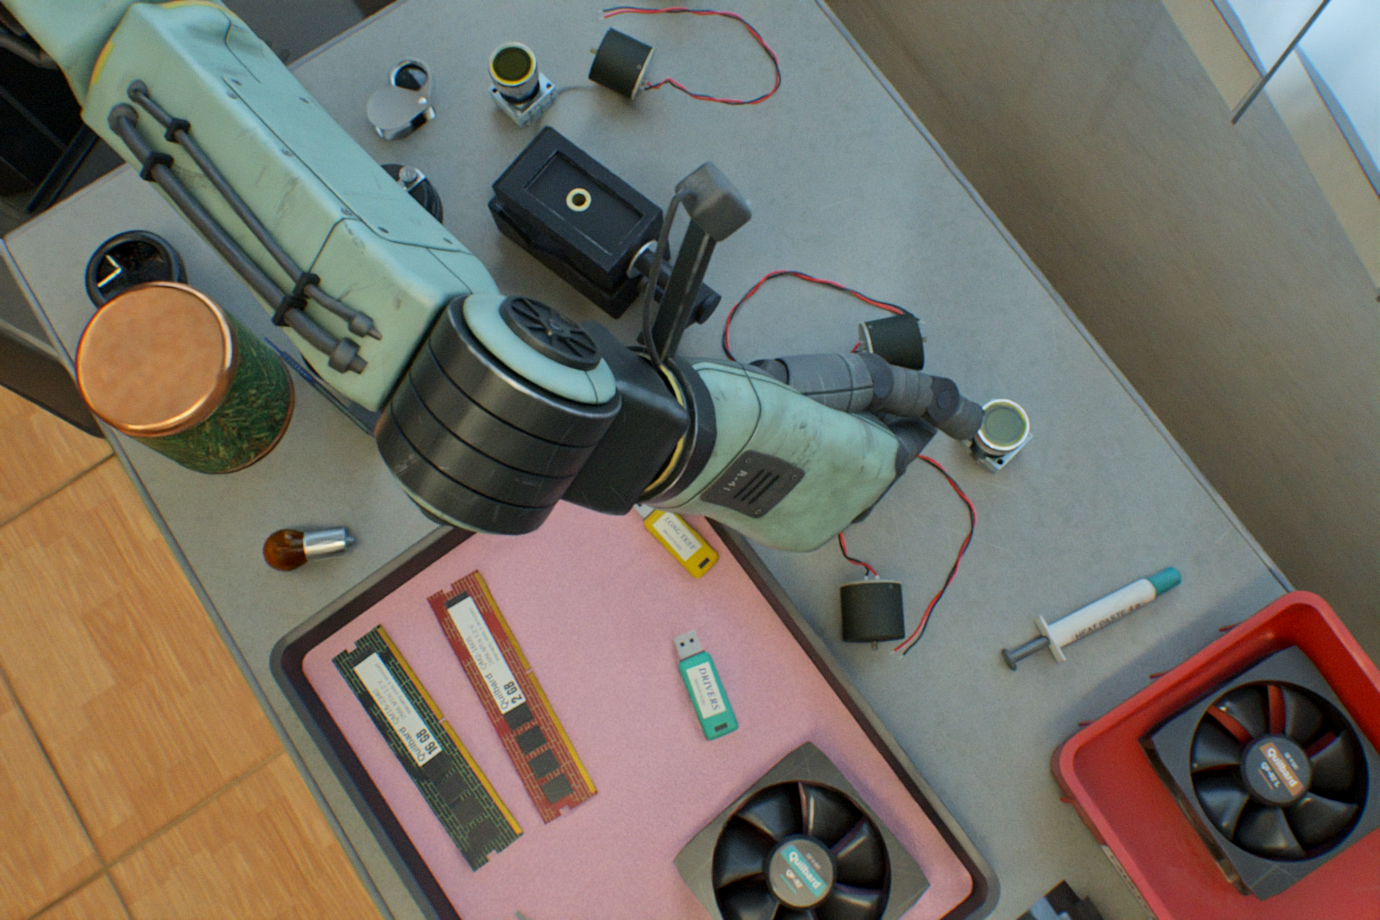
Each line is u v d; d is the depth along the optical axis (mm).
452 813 667
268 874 1392
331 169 501
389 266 459
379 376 470
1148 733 669
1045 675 686
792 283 743
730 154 764
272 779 1416
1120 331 1103
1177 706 676
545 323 458
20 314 1279
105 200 769
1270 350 914
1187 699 677
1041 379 725
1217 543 700
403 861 642
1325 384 879
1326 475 946
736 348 735
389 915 667
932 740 679
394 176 740
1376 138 597
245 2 1357
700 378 535
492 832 663
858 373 594
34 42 1196
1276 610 636
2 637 1463
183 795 1415
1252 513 1084
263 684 697
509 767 674
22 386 1323
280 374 717
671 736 676
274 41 1344
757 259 748
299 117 528
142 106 514
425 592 698
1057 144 1010
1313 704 661
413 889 638
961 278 741
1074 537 703
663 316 521
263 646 702
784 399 561
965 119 1127
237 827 1405
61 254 761
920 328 735
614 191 682
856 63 776
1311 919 649
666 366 528
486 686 682
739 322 739
